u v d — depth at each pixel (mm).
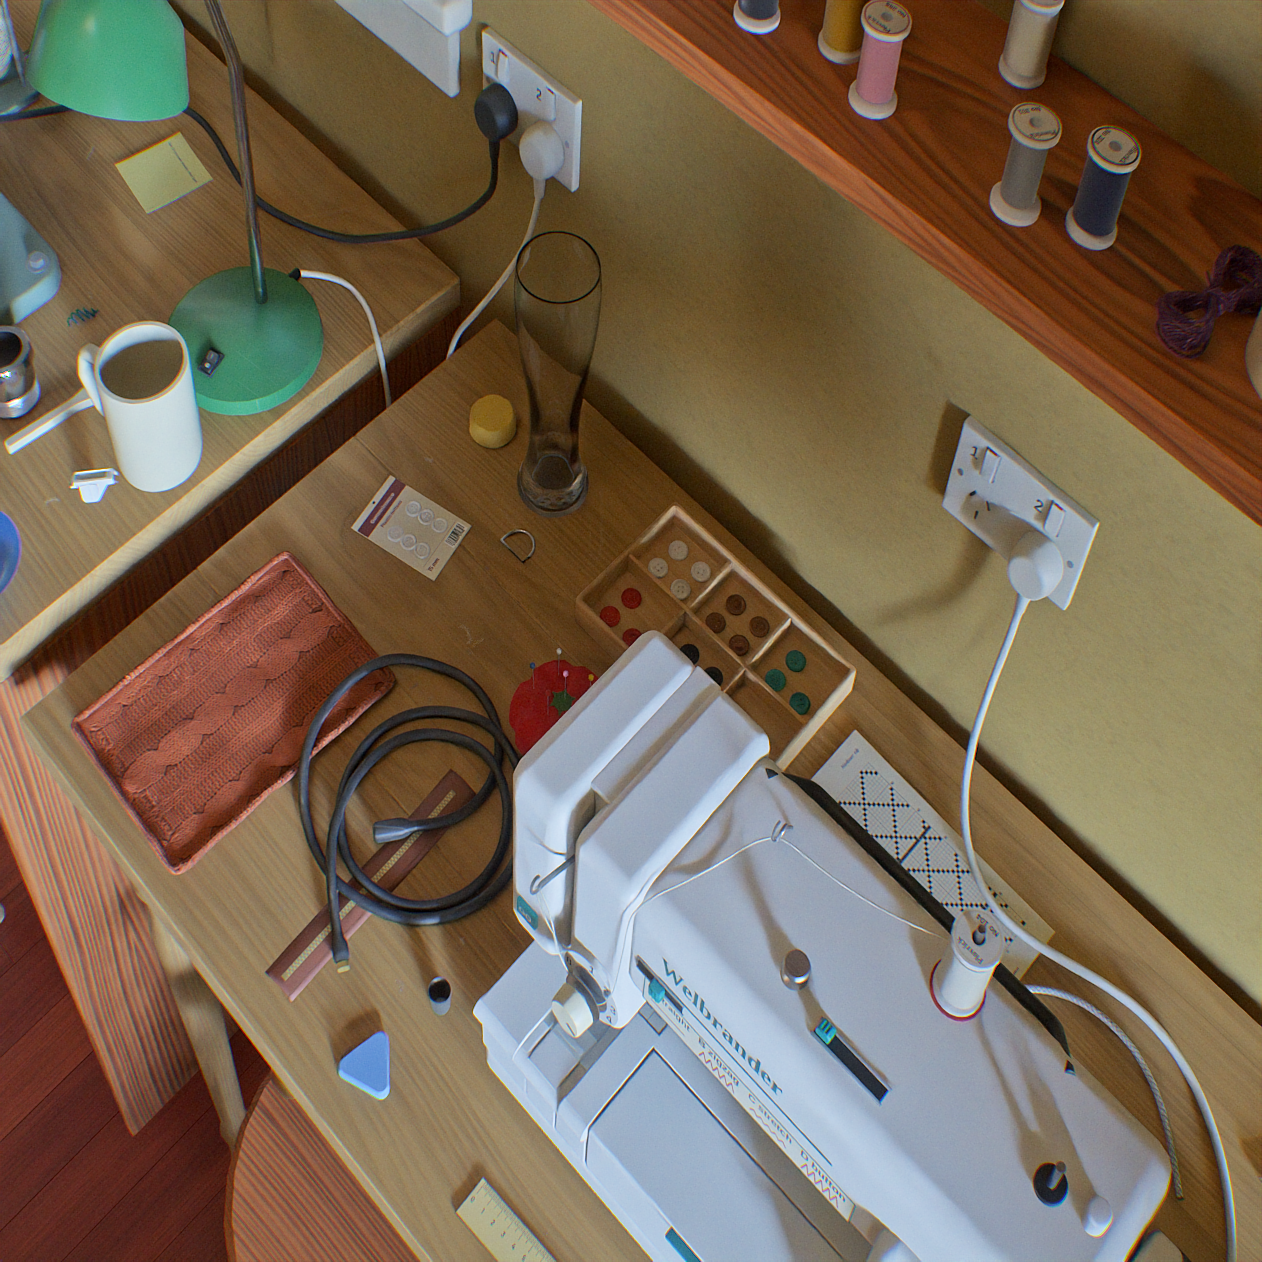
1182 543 1022
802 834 877
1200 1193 1083
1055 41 914
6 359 1385
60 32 1074
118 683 1240
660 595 1314
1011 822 1234
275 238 1517
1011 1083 806
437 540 1346
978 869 1199
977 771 1257
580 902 894
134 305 1459
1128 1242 771
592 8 1209
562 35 1252
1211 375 783
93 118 1598
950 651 1255
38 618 1269
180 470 1335
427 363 1530
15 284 1434
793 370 1237
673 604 1306
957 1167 781
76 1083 1846
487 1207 1049
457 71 1373
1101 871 1242
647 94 1210
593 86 1253
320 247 1514
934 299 1087
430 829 1191
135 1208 1773
